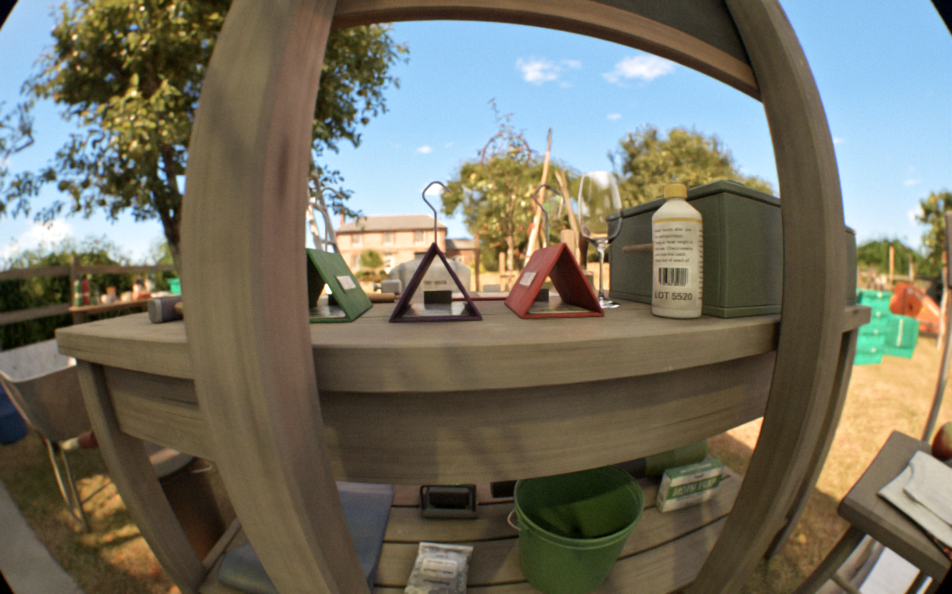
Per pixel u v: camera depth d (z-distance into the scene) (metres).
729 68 0.239
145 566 0.349
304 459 0.188
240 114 0.139
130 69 0.786
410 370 0.255
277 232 0.172
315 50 0.182
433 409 0.320
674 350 0.276
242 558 0.422
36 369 0.421
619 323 0.330
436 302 0.530
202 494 0.580
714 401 0.357
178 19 0.693
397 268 2.901
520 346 0.261
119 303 1.666
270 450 0.161
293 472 0.169
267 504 0.164
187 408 0.293
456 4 0.211
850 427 0.814
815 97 0.175
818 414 0.213
